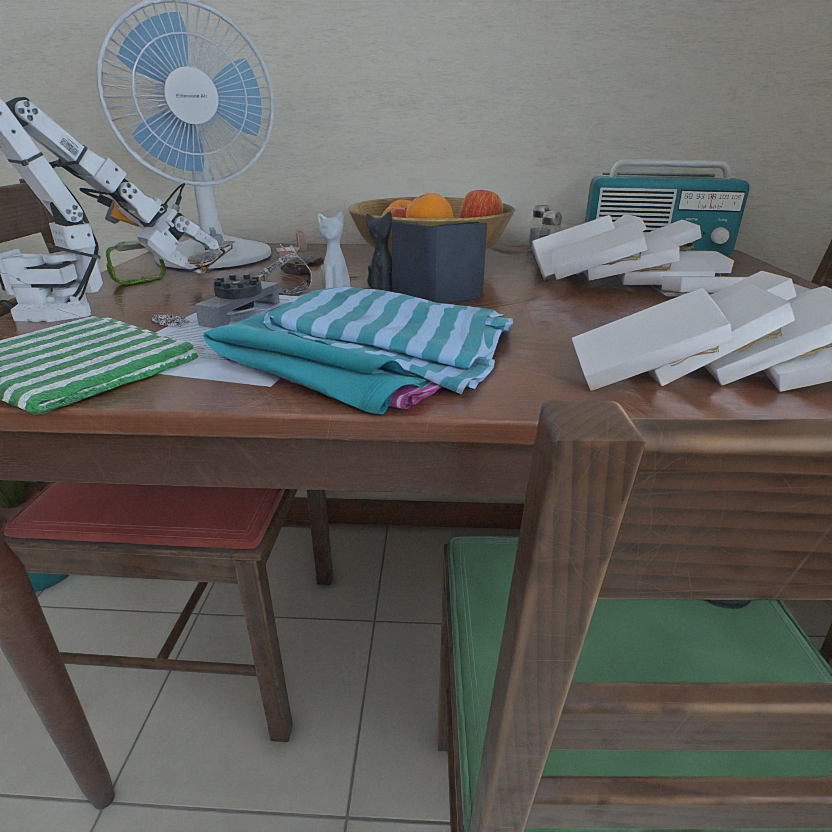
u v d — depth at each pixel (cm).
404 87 105.1
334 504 150.7
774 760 50.4
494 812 31.8
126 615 124.6
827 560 20.1
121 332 62.6
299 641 118.5
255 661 89.0
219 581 82.2
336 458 55.5
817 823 34.7
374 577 135.3
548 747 27.0
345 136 109.5
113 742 98.7
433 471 55.6
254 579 80.4
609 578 20.8
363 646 117.4
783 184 109.7
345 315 61.7
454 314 64.2
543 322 70.9
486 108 106.1
